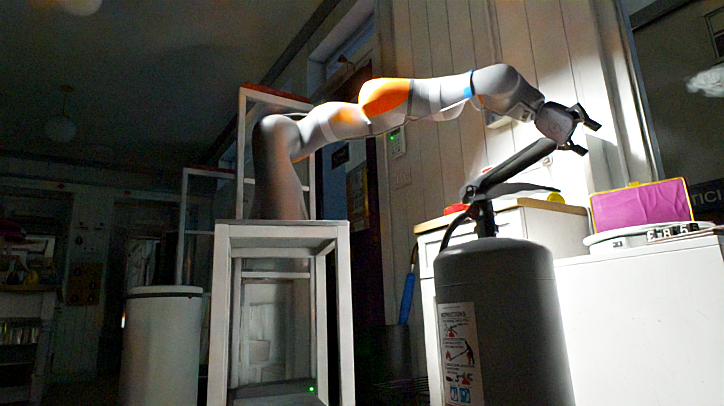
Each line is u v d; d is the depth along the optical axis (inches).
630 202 38.32
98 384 165.80
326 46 134.38
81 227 189.35
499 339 25.08
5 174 178.42
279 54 153.21
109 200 197.88
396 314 88.37
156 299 79.96
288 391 68.14
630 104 55.29
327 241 60.32
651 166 53.09
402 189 90.83
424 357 80.12
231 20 134.75
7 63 150.32
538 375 24.51
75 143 217.25
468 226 51.88
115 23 133.42
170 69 158.82
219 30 139.07
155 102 181.61
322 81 141.55
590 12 59.67
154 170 258.15
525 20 68.71
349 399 49.44
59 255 224.20
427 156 85.21
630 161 54.58
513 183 27.97
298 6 130.21
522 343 24.86
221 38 143.02
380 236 95.74
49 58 148.79
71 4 94.62
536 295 25.80
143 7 127.36
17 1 122.52
